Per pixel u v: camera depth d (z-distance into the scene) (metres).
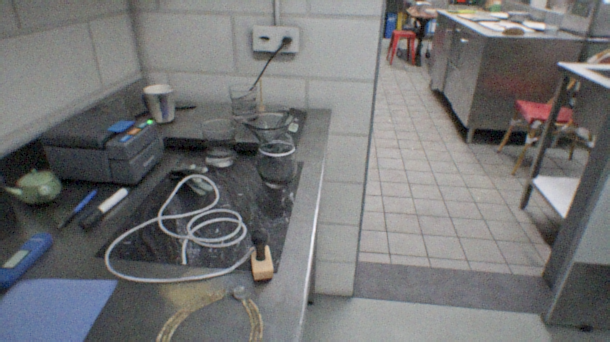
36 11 0.916
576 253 1.500
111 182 0.891
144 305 0.574
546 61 3.015
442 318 1.705
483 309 1.754
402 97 4.588
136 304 0.575
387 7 8.596
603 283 1.550
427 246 2.144
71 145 0.841
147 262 0.656
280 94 1.392
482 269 1.988
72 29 1.040
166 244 0.698
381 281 1.894
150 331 0.534
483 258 2.064
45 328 0.528
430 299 1.797
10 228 0.727
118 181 0.871
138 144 0.881
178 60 1.374
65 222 0.742
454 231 2.271
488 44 3.004
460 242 2.184
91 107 1.104
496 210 2.477
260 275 0.614
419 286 1.869
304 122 1.240
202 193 0.843
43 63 0.947
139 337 0.525
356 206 1.576
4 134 0.851
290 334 0.534
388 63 6.190
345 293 1.800
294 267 0.652
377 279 1.906
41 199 0.787
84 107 1.109
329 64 1.326
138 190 0.862
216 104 1.297
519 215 2.431
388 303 1.775
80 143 0.835
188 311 0.563
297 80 1.363
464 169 2.974
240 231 0.736
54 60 0.983
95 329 0.535
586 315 1.634
